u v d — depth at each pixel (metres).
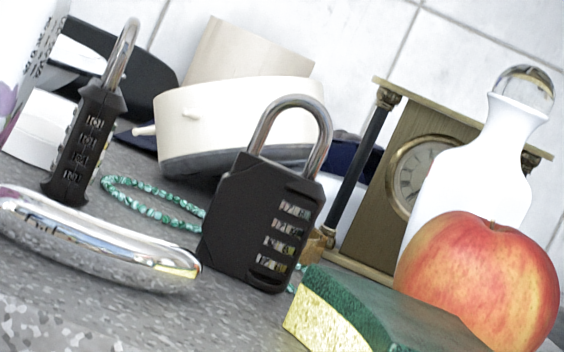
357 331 0.351
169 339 0.317
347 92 0.915
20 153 0.477
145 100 0.794
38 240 0.338
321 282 0.380
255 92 0.561
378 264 0.589
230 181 0.428
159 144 0.592
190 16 0.895
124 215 0.462
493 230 0.448
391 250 0.588
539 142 0.935
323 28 0.905
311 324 0.378
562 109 0.932
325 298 0.376
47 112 0.496
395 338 0.323
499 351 0.421
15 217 0.339
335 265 0.574
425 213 0.497
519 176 0.493
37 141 0.476
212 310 0.371
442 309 0.412
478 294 0.415
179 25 0.895
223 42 0.812
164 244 0.355
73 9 0.887
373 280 0.578
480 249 0.420
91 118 0.425
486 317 0.415
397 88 0.565
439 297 0.421
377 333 0.336
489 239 0.423
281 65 0.805
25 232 0.338
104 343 0.294
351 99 0.917
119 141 0.674
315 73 0.911
